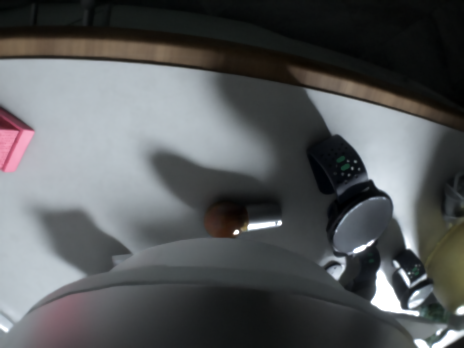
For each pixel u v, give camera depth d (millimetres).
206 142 164
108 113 144
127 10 588
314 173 188
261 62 148
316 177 190
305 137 176
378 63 1165
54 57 124
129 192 170
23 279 188
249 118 162
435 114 190
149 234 189
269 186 189
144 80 140
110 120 146
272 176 185
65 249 182
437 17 1083
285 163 182
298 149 179
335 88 164
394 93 174
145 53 134
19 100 128
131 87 140
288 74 154
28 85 126
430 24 1098
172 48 136
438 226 268
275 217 183
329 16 1023
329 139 167
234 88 152
